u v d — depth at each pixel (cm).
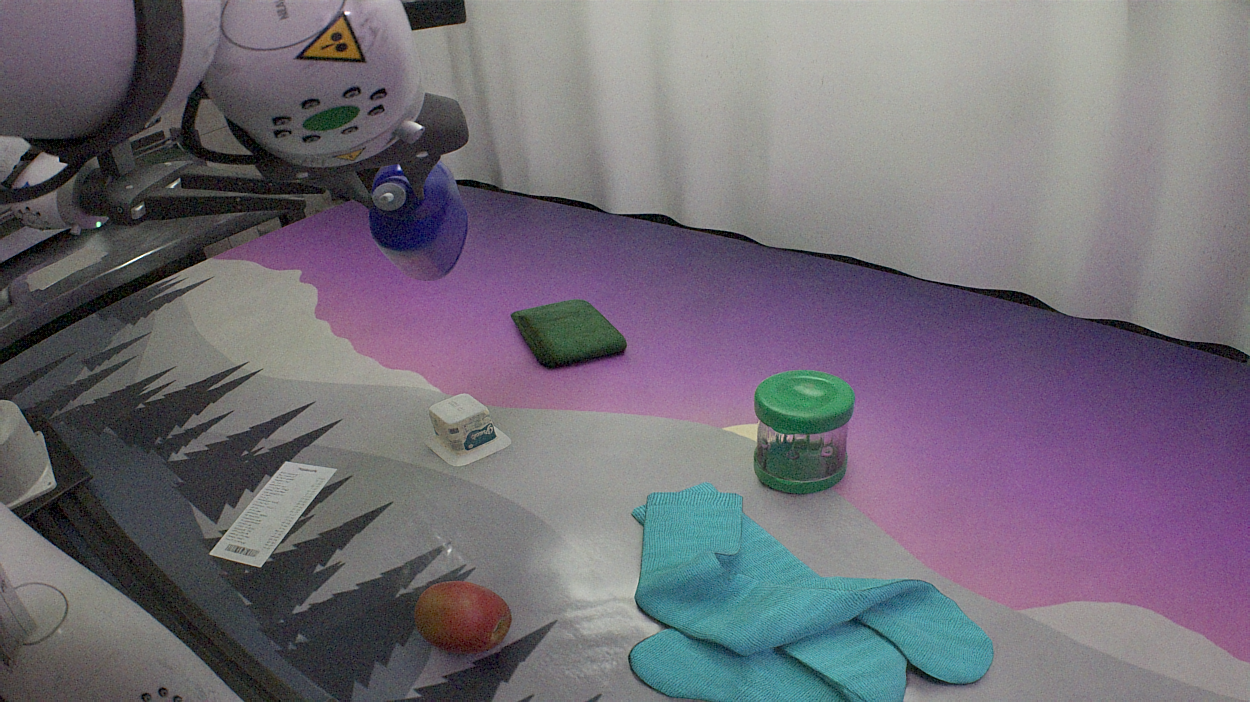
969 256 97.0
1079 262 87.8
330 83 24.8
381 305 102.9
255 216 135.0
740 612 54.3
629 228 120.2
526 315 93.6
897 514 65.3
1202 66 66.9
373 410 82.2
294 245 123.3
